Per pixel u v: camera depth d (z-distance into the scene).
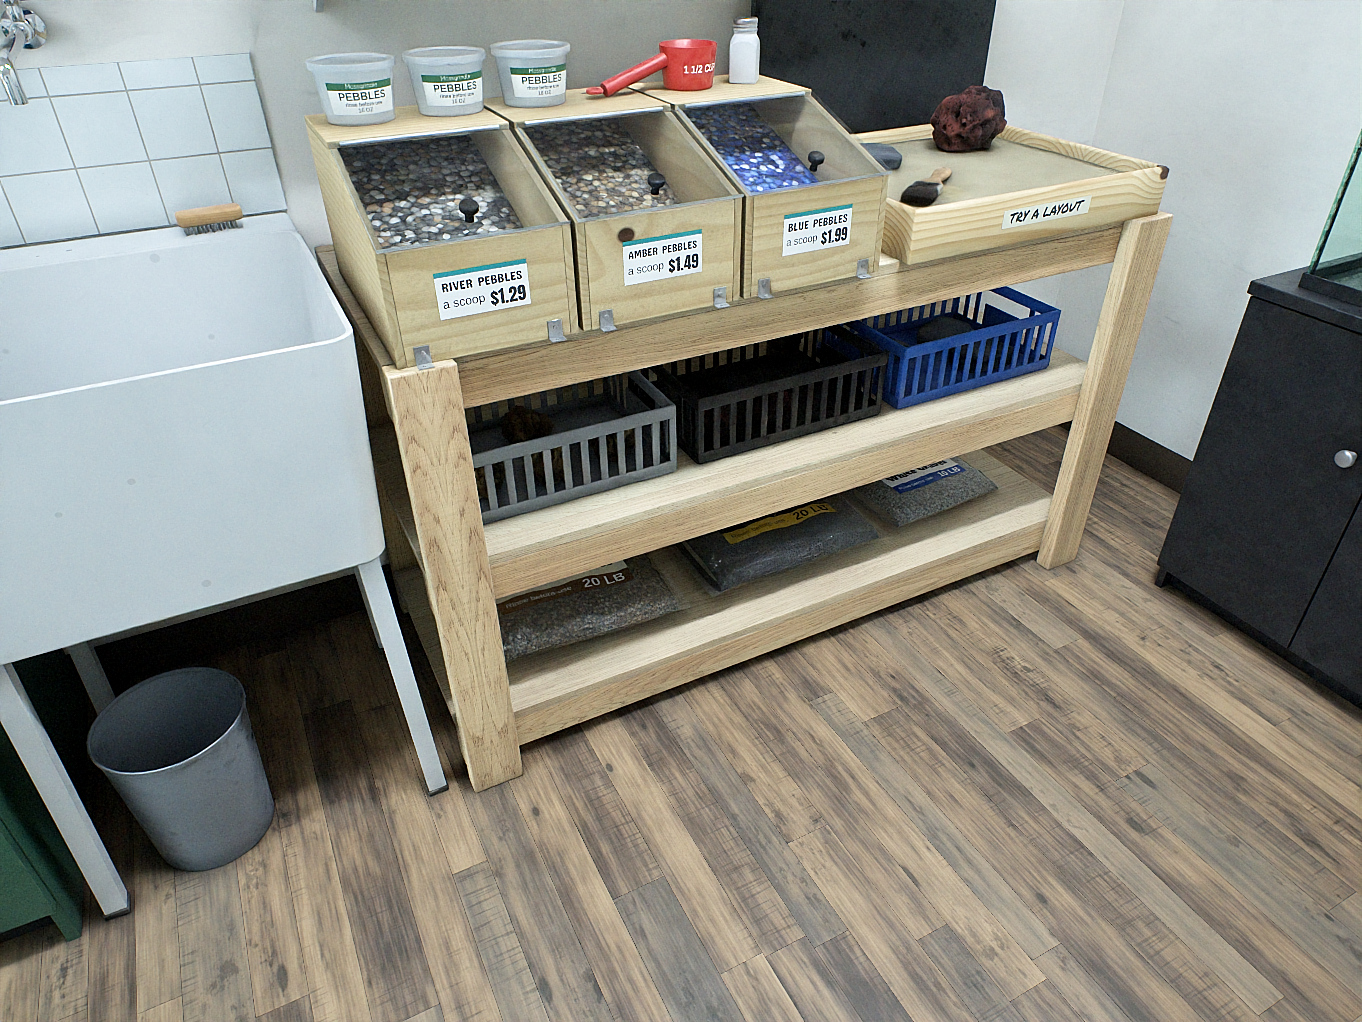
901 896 1.434
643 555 1.870
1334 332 1.565
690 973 1.335
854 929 1.389
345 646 1.918
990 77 2.086
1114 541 2.206
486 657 1.458
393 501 1.536
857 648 1.902
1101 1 2.124
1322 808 1.565
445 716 1.753
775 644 1.845
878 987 1.316
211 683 1.506
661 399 1.570
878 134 1.903
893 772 1.635
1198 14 2.011
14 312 1.338
